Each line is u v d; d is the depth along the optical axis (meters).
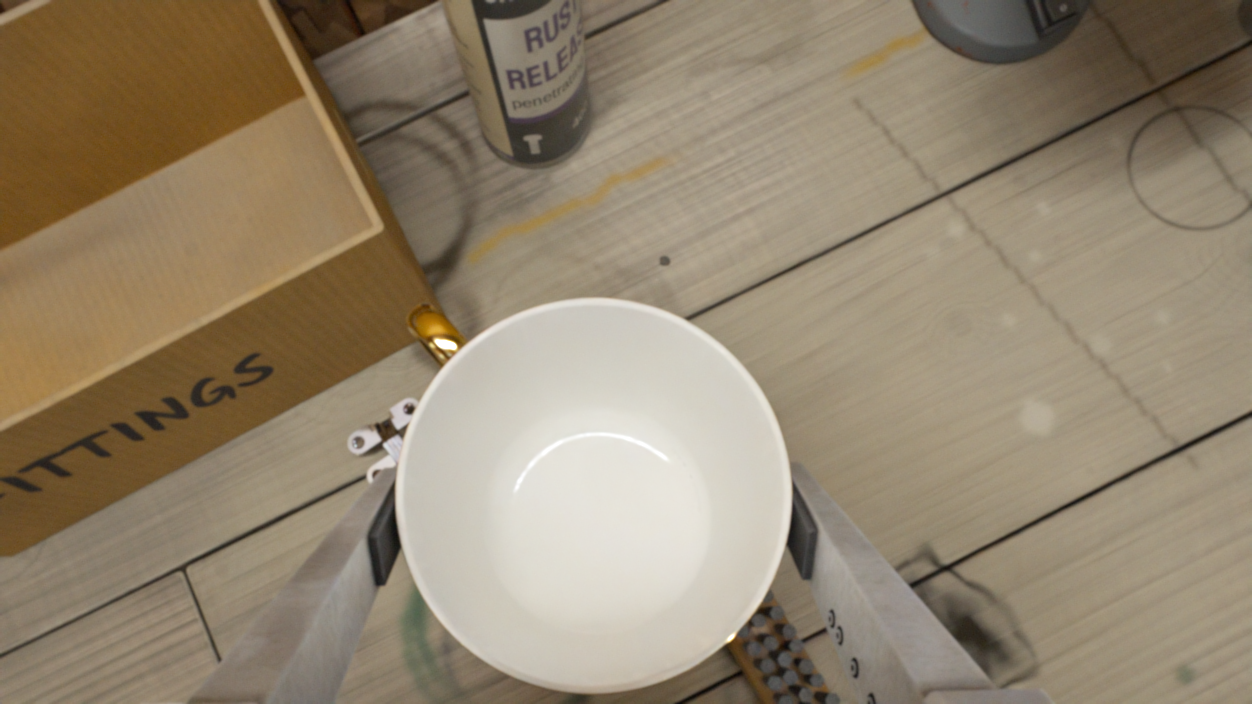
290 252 0.428
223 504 0.415
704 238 0.424
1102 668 0.387
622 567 0.220
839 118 0.431
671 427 0.217
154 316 0.426
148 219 0.433
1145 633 0.389
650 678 0.158
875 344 0.413
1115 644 0.389
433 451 0.179
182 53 0.378
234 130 0.437
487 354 0.176
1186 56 0.428
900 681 0.112
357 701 0.398
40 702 0.405
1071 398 0.405
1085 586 0.393
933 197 0.425
